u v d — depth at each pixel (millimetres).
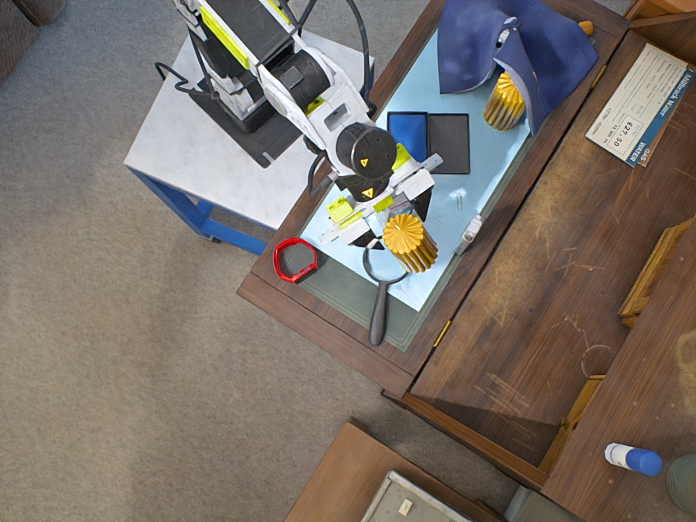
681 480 740
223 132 1235
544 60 1167
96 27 2023
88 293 1880
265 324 1860
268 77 791
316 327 1103
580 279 1111
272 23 798
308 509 1076
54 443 1809
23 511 1779
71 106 1979
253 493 1781
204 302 1872
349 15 2021
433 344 1093
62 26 2025
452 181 1143
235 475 1790
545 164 1171
